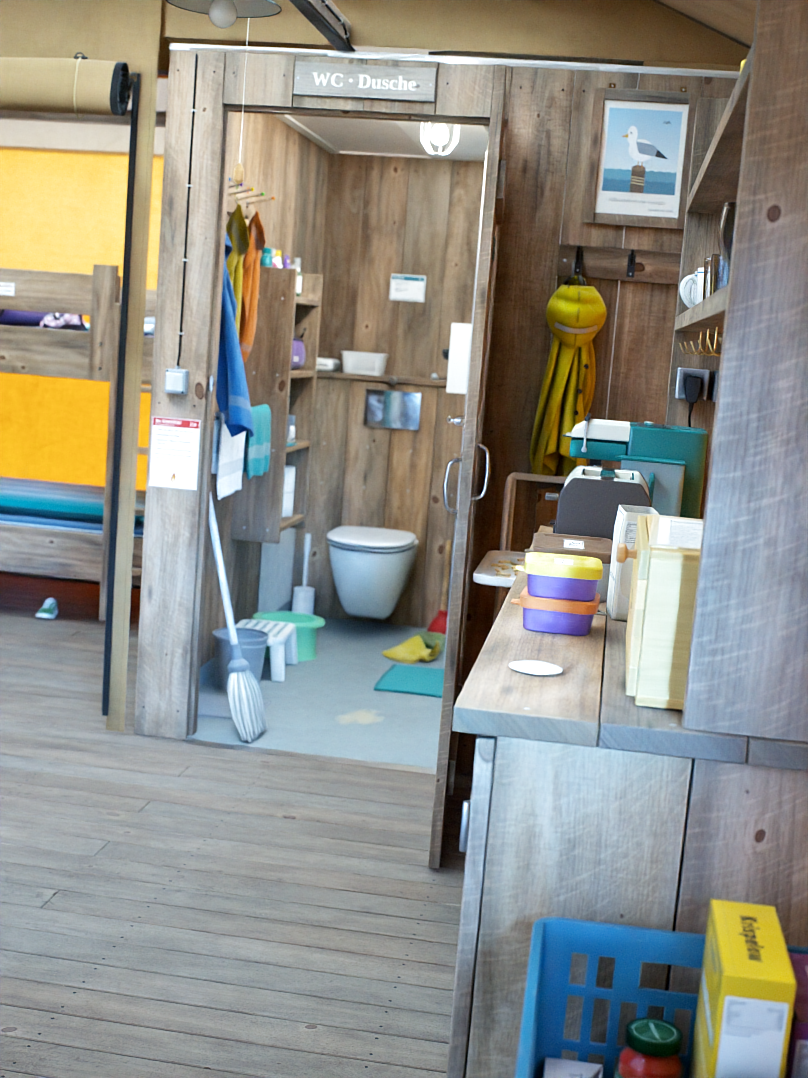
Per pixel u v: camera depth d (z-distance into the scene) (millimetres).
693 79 4000
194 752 4371
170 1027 2663
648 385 4131
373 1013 2783
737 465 1561
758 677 1587
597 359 4144
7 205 6796
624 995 1585
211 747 4436
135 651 5614
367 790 4138
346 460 6418
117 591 4421
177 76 4222
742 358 1545
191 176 4255
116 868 3408
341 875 3478
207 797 3968
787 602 1572
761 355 1542
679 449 2975
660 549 1673
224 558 5319
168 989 2815
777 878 1614
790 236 1521
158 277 4310
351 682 5373
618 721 1623
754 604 1578
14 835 3566
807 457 1548
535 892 1659
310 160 6063
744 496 1564
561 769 1635
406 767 4374
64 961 2899
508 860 1659
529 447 4207
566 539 2505
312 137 5973
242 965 2947
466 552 3568
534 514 4231
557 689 1752
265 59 4175
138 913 3161
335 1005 2804
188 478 4375
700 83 3999
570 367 4043
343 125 5603
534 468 4108
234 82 4198
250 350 5124
